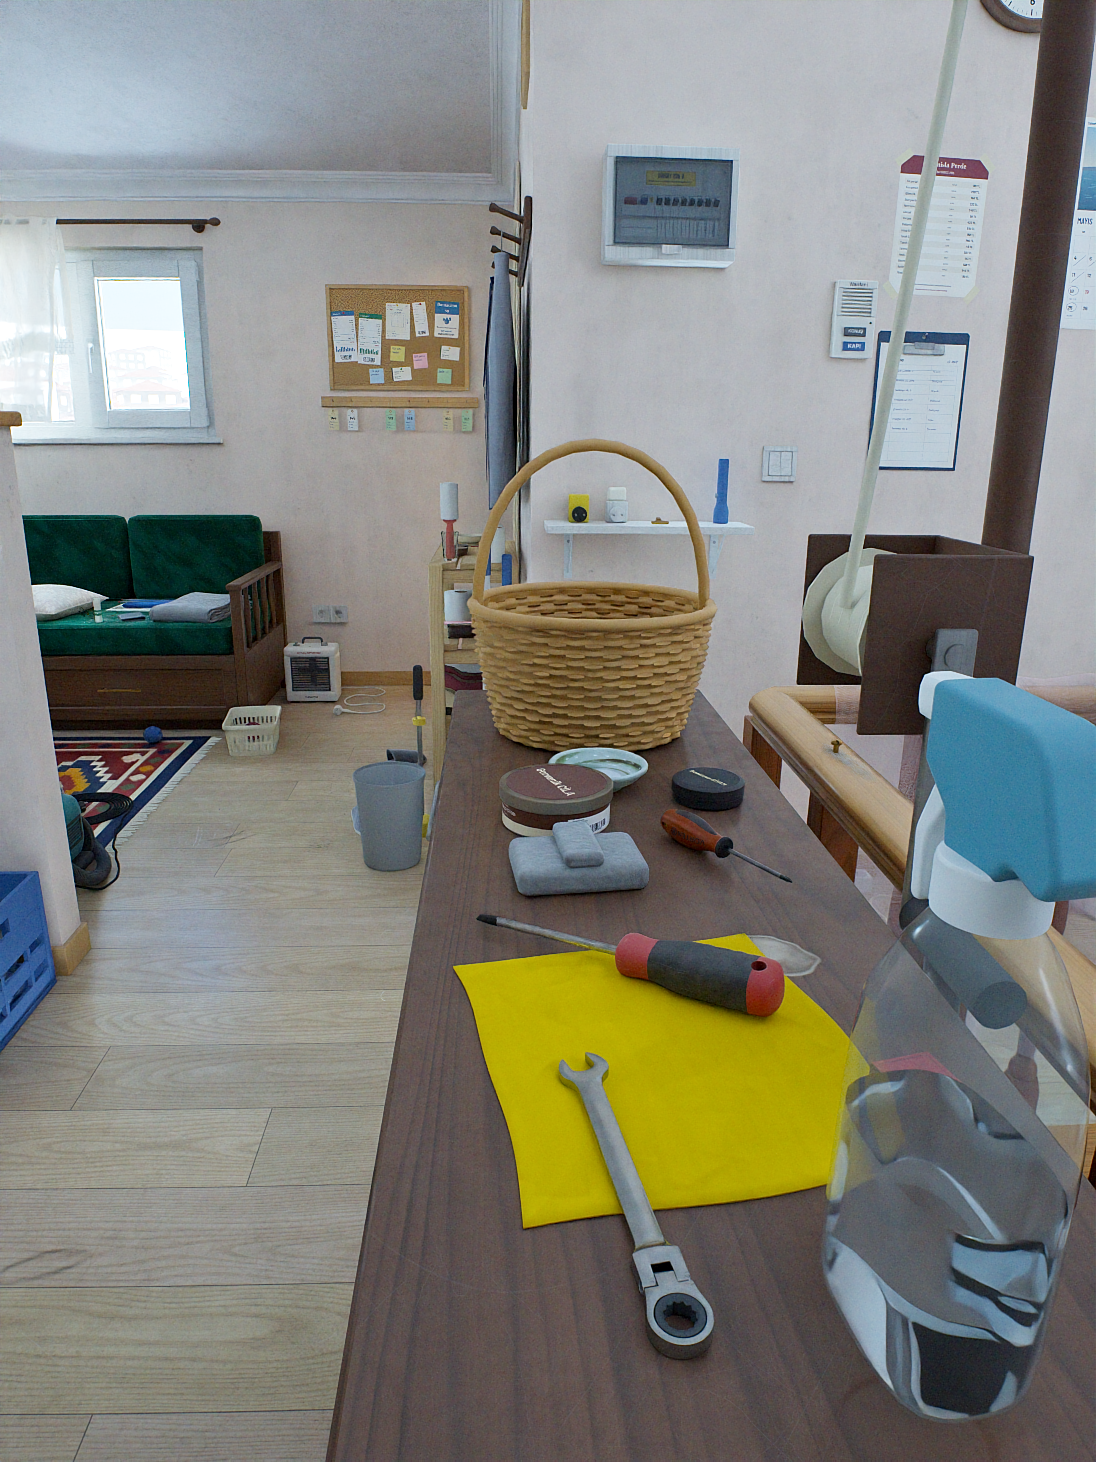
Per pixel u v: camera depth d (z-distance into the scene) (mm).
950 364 2238
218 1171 1526
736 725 2472
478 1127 462
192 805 3064
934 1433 315
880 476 2310
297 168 3838
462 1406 324
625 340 2189
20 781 1956
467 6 2882
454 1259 385
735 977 544
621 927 656
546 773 847
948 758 303
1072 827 259
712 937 644
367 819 2575
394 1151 445
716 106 2059
